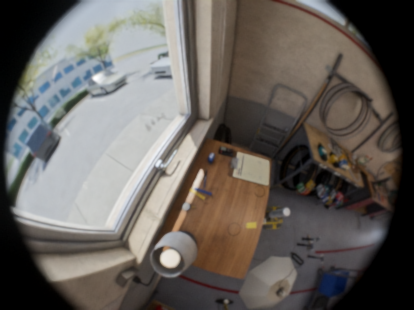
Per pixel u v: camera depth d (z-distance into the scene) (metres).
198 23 0.281
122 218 0.365
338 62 0.274
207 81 0.557
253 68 0.842
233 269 0.411
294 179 1.425
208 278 0.883
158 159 0.539
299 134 1.168
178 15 0.217
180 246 0.287
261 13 0.344
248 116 1.365
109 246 0.265
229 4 0.273
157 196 0.515
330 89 0.497
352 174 0.530
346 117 0.566
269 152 1.717
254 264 0.949
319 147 0.729
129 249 0.352
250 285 0.730
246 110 1.304
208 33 0.319
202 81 0.567
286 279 0.603
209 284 0.828
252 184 0.699
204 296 0.714
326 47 0.269
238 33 0.593
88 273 0.089
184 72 0.477
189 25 0.278
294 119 1.057
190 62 0.452
